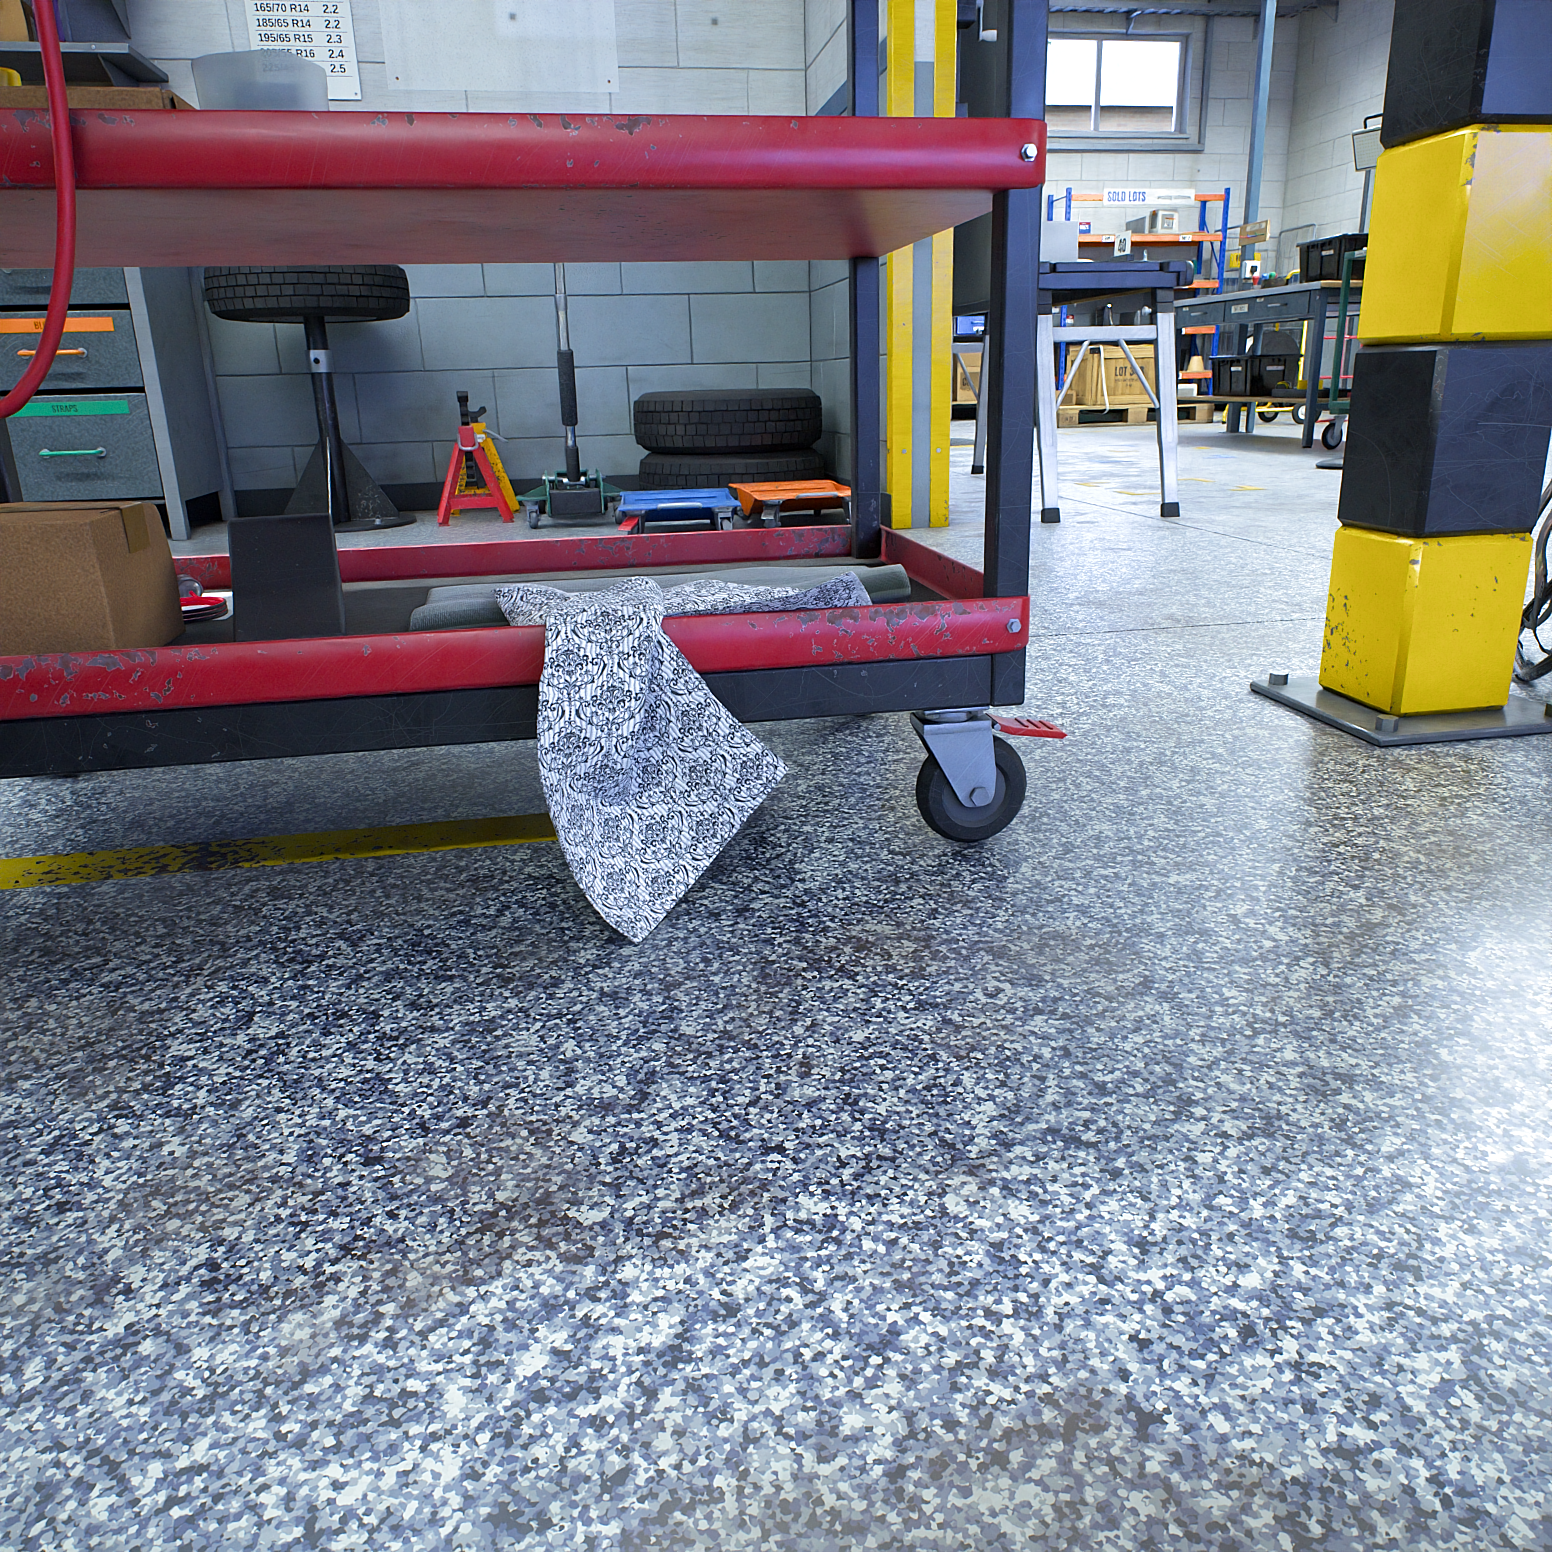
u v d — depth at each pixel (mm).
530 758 1306
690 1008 778
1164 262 3183
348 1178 619
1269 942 848
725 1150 634
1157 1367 490
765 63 3771
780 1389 484
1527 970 801
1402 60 1231
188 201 799
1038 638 1831
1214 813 1095
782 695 928
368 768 1286
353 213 874
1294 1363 490
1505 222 1179
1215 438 6844
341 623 1030
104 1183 620
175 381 3394
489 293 3821
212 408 3708
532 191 797
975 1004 774
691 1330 515
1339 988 783
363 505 3599
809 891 951
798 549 1407
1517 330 1215
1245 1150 624
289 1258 563
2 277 3073
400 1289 542
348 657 852
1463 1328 506
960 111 2961
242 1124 667
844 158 814
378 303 3295
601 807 902
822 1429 465
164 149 740
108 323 3147
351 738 877
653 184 799
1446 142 1179
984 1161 620
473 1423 471
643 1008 779
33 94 769
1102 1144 631
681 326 3957
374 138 760
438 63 3606
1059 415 8496
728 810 930
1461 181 1165
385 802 1179
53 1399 487
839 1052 723
